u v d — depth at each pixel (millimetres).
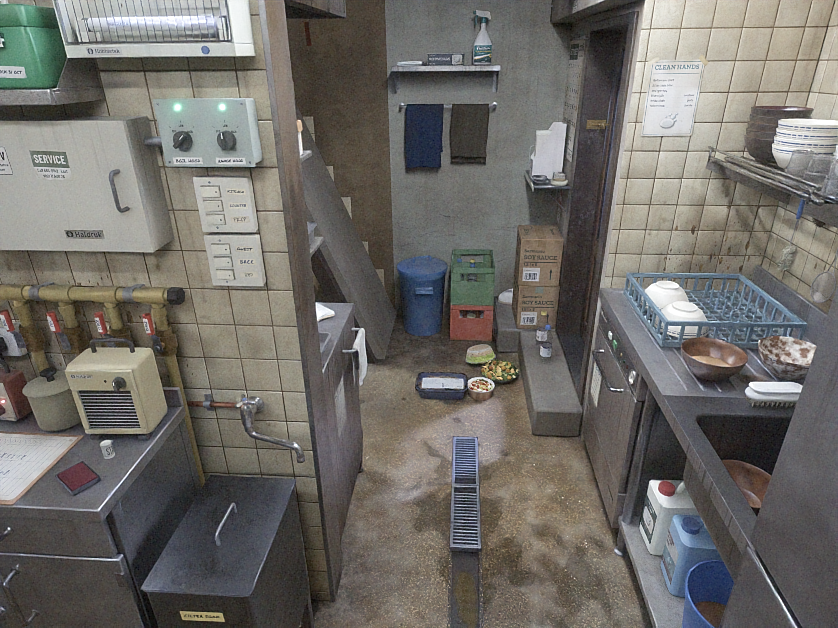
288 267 1302
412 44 3098
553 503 2200
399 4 3016
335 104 3270
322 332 1775
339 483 1897
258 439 1430
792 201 1941
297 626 1519
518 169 3354
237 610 1175
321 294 3421
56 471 1170
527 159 3325
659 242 2120
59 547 1143
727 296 2078
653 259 2151
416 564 1942
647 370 1622
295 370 1428
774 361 1532
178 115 1104
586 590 1841
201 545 1266
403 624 1736
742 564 972
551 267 3078
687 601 1400
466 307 3377
